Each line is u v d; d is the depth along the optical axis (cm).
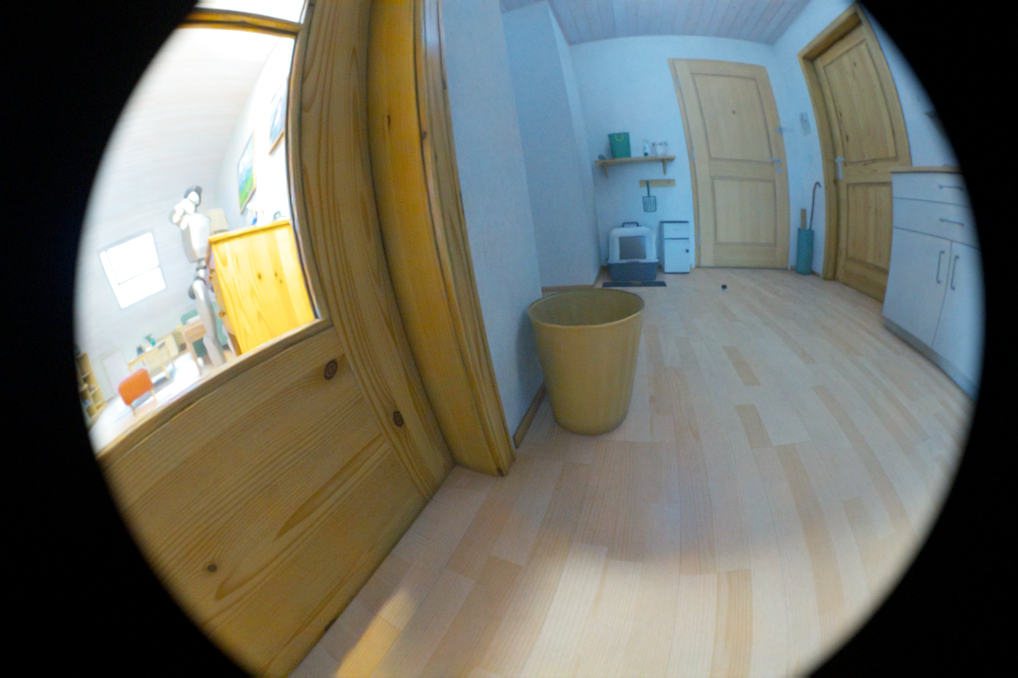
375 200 35.9
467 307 40.6
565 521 39.3
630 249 229.3
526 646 17.6
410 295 40.0
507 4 107.3
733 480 37.0
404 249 37.2
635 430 58.6
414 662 13.1
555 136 152.2
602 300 70.2
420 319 41.1
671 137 180.5
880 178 52.0
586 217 168.8
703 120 161.0
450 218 35.9
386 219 36.5
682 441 51.4
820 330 74.9
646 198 206.0
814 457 31.2
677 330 105.5
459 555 33.6
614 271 195.9
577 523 38.5
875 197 62.6
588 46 165.4
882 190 53.8
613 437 58.1
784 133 131.4
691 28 114.4
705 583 20.8
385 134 31.0
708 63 132.1
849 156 75.9
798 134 123.2
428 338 42.0
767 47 94.8
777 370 63.2
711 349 85.6
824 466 27.7
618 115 188.8
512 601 25.2
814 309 94.3
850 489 18.9
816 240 140.6
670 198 202.7
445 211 34.4
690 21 105.2
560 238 178.4
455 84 35.0
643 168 201.2
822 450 31.3
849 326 68.6
